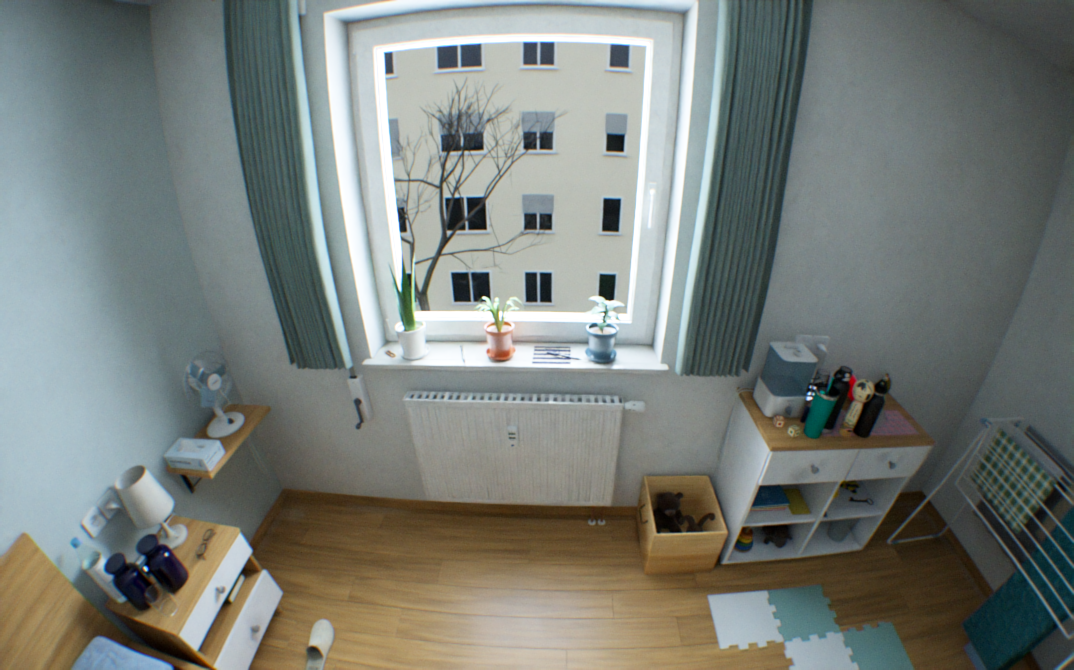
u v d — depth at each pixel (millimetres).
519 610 1705
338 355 1538
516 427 1749
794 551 1861
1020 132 1093
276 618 1540
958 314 1553
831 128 1201
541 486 1957
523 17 1159
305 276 1352
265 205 1212
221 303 1539
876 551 1902
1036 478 1131
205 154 1208
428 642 1550
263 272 1477
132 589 906
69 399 882
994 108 1067
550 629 1634
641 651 1552
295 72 998
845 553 1912
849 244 1420
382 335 1792
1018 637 1059
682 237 1435
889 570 1793
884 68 1066
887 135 1191
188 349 1443
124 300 1095
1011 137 1113
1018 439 1283
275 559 1799
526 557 1943
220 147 1202
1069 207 1141
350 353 1681
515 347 1796
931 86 1071
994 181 1221
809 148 1245
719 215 1263
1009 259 1392
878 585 1728
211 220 1347
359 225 1500
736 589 1785
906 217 1346
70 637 735
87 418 953
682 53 1229
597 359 1699
